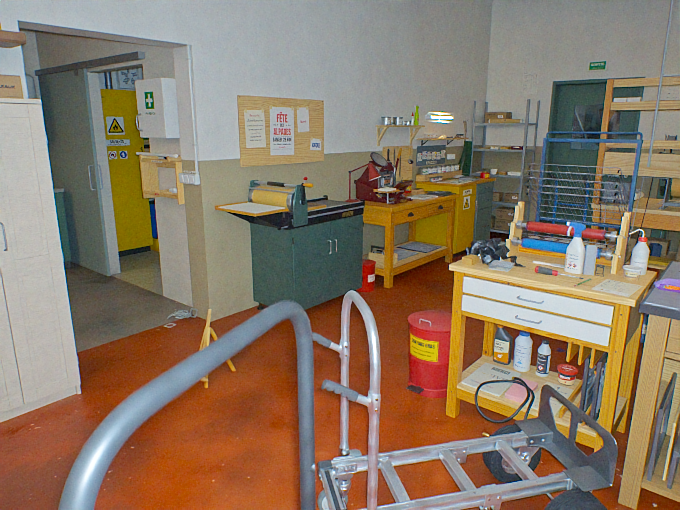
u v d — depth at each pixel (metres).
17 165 2.483
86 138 4.929
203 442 2.485
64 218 5.354
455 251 5.927
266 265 4.107
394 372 3.203
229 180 3.953
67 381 2.843
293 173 4.486
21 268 2.568
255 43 3.936
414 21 5.561
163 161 3.937
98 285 4.940
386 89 5.360
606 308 2.089
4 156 2.433
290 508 2.055
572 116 6.729
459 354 2.611
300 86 4.383
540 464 2.328
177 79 3.699
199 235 3.899
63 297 2.753
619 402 2.483
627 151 6.394
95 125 4.939
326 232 4.145
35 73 5.396
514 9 6.769
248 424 2.637
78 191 5.278
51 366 2.764
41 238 2.622
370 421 1.511
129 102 5.759
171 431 2.573
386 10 5.145
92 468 0.445
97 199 5.026
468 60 6.666
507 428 2.186
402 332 3.830
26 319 2.631
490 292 2.414
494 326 2.940
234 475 2.249
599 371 2.203
